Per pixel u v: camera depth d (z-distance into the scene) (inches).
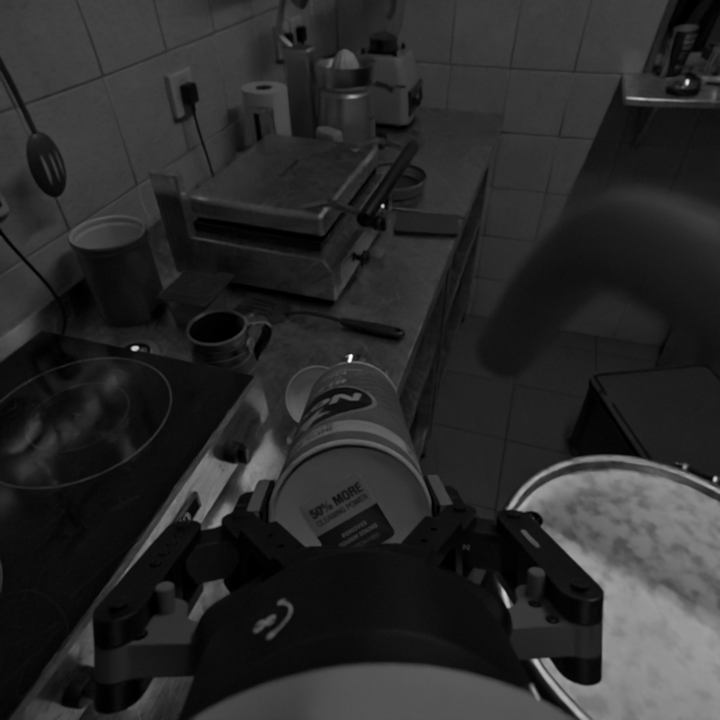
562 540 33.90
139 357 31.39
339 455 8.51
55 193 34.93
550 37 69.62
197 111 51.08
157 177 38.78
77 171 39.20
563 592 5.95
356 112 57.36
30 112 35.14
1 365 30.88
